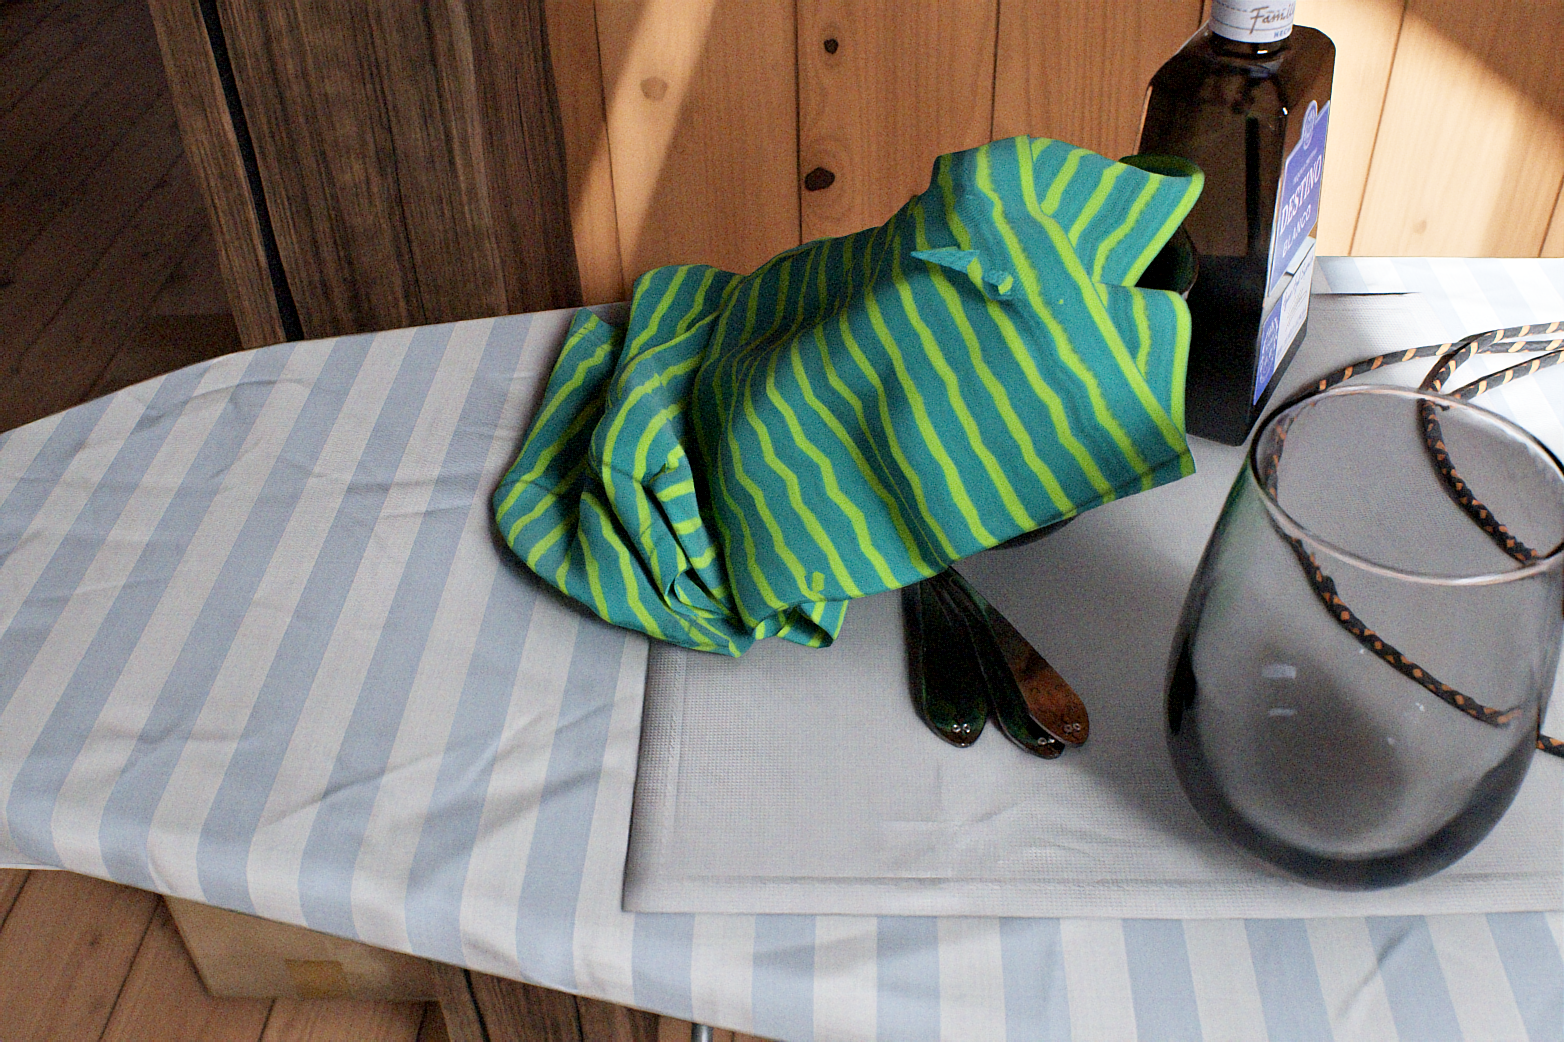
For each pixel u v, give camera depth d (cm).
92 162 274.2
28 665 45.2
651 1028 127.4
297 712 43.4
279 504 51.0
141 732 43.0
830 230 89.8
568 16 82.3
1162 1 80.1
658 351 51.6
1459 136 84.0
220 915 129.2
